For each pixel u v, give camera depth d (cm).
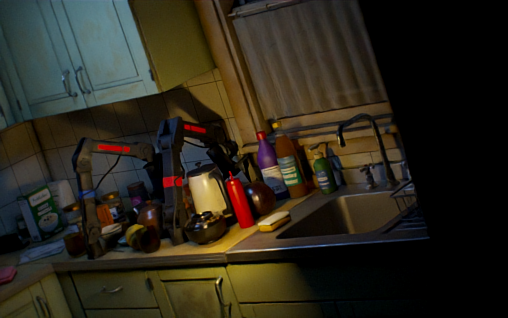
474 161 62.9
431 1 61.1
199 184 425.7
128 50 433.4
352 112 427.6
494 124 61.3
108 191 518.6
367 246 357.0
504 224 63.1
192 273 411.8
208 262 402.8
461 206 64.5
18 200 501.1
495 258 64.3
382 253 355.8
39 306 453.7
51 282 459.5
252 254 388.5
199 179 425.5
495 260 64.3
